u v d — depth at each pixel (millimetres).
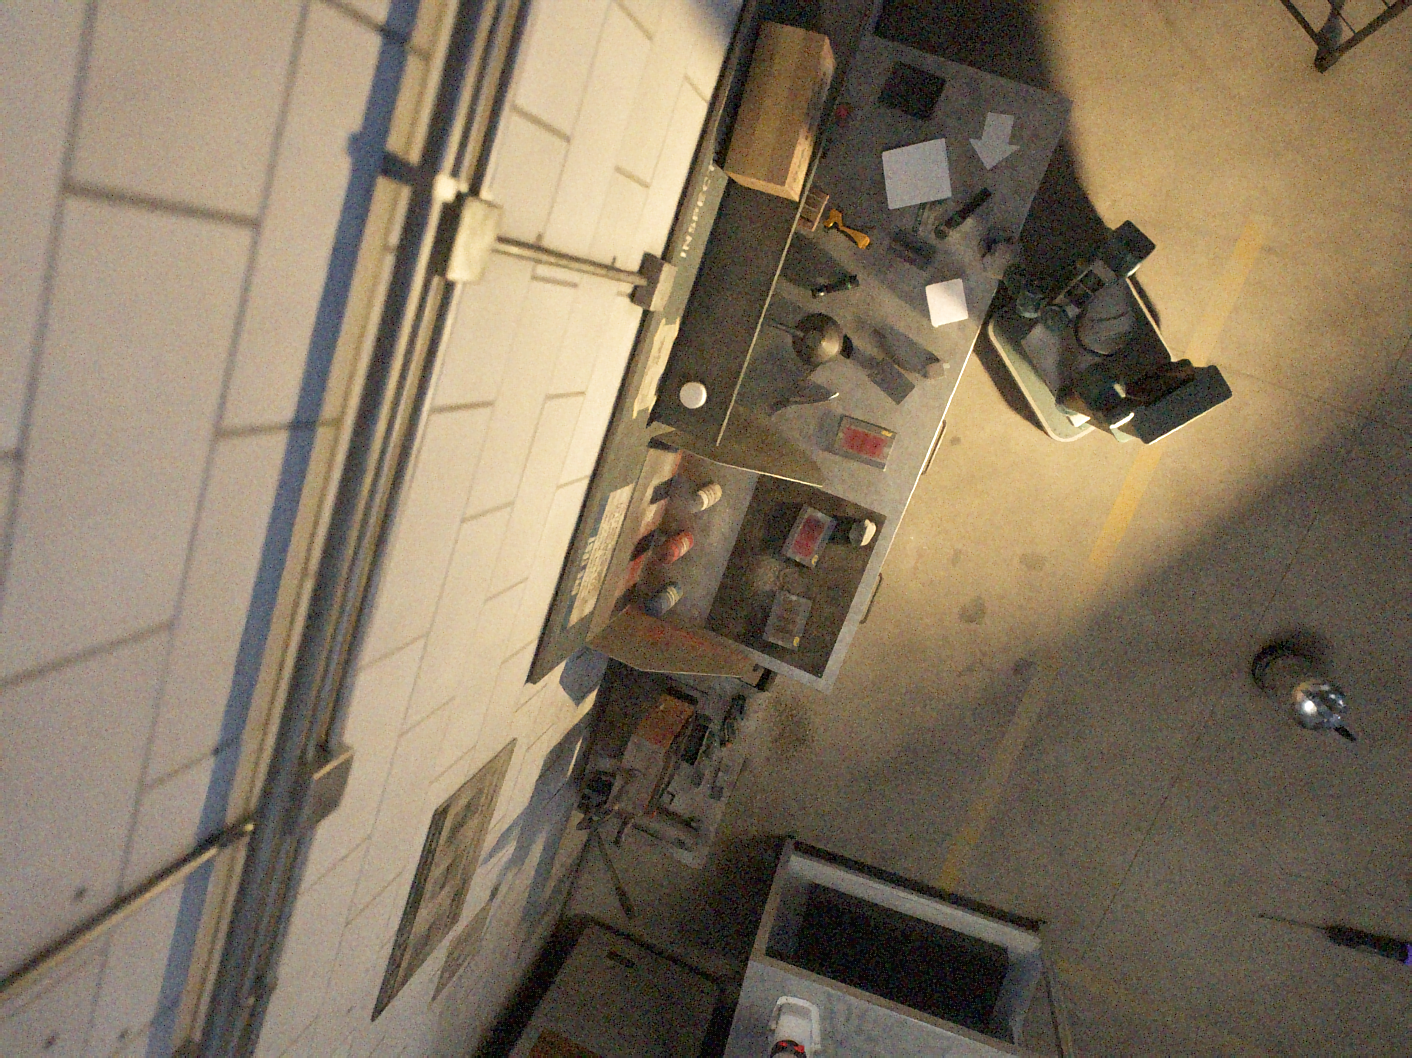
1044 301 2270
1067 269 3092
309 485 1097
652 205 1838
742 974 4115
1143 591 3457
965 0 3244
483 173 1153
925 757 3755
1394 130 3033
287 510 1075
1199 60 3120
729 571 2854
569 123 1371
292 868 1407
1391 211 3074
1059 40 3201
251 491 1000
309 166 896
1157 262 3254
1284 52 3062
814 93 1983
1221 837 3551
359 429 1065
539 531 1940
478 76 1084
